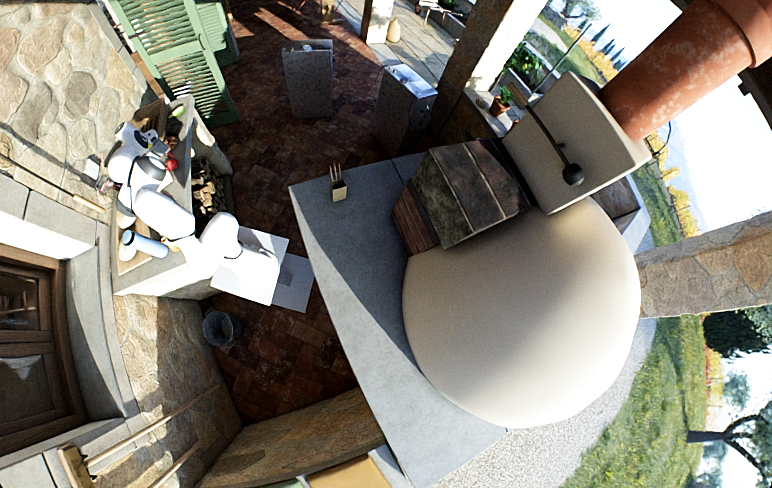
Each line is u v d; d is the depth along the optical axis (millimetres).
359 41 2924
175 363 931
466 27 1357
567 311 443
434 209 624
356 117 2351
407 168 1078
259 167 1945
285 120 2163
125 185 405
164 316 1004
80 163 520
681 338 2815
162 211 461
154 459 442
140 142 561
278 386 1448
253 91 2214
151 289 864
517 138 552
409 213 786
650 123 265
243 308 1569
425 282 703
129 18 591
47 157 322
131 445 383
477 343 526
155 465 426
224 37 1888
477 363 524
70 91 385
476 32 1299
